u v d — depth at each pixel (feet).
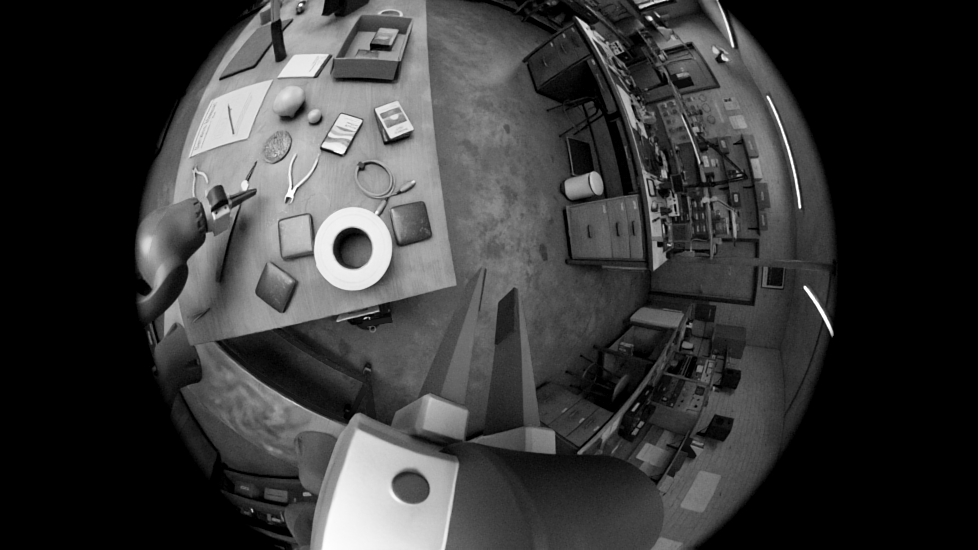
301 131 1.117
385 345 3.975
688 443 2.752
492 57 4.866
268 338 2.677
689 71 4.467
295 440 1.298
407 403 4.183
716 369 5.132
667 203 4.602
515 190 5.405
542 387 5.868
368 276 1.225
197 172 0.486
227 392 0.892
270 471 1.808
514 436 0.193
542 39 6.048
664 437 3.835
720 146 4.687
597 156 6.644
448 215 4.559
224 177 0.748
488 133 4.941
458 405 0.170
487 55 4.774
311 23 0.717
